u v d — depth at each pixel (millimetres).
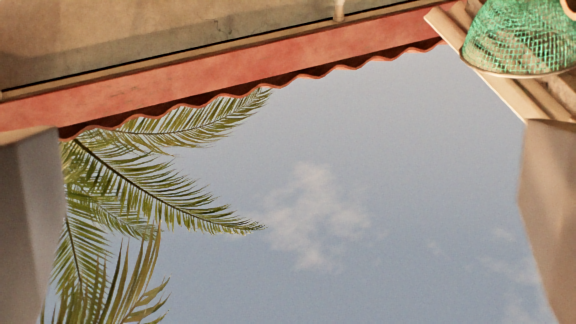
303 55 4558
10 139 86
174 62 4371
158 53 5632
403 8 4857
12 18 5120
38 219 92
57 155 100
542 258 95
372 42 4719
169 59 4369
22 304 88
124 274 3714
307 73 4847
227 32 5788
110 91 4161
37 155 92
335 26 4702
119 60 5533
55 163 100
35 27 5203
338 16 4703
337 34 4595
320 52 4597
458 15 2580
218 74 4382
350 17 4765
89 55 5430
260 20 5859
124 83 4175
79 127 4261
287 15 5935
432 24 2546
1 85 5265
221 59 4353
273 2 5843
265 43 4438
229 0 5693
